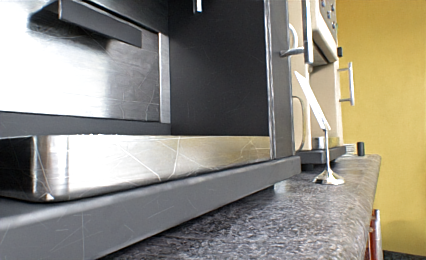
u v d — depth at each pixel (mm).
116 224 133
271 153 342
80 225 117
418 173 2016
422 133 2011
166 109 422
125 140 144
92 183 126
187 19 418
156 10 415
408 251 2031
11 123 246
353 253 191
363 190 389
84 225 119
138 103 373
